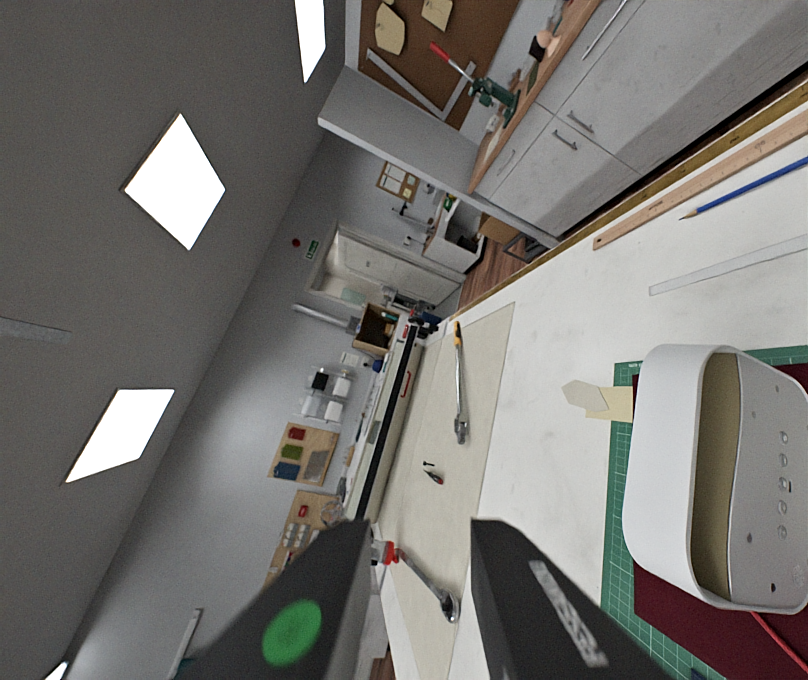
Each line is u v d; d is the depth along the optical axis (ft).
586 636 0.164
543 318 1.773
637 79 3.462
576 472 1.195
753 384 0.574
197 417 8.492
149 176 4.639
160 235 5.305
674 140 3.979
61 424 4.638
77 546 5.935
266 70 6.710
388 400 3.713
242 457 8.687
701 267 0.993
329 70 10.192
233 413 8.825
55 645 6.307
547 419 1.455
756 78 3.187
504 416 1.824
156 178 4.778
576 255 1.668
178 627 7.488
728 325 0.865
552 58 3.427
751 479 0.538
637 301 1.187
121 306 4.996
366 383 10.427
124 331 5.243
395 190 12.445
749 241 0.884
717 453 0.556
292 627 0.170
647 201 1.308
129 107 4.010
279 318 9.822
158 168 4.751
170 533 7.788
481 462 1.894
